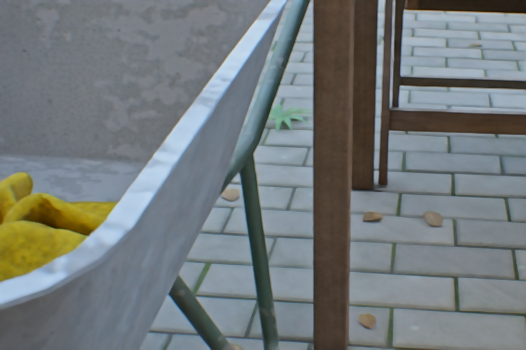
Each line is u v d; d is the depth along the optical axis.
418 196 1.869
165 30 1.127
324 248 1.266
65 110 1.143
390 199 1.850
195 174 0.728
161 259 0.699
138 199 0.460
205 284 1.529
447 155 2.069
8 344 0.409
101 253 0.407
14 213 0.884
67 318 0.437
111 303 0.524
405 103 2.398
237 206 1.814
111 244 0.416
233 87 0.783
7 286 0.378
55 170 1.119
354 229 1.724
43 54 1.141
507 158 2.059
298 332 1.399
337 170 1.220
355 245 1.665
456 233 1.721
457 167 2.007
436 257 1.628
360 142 1.850
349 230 1.280
